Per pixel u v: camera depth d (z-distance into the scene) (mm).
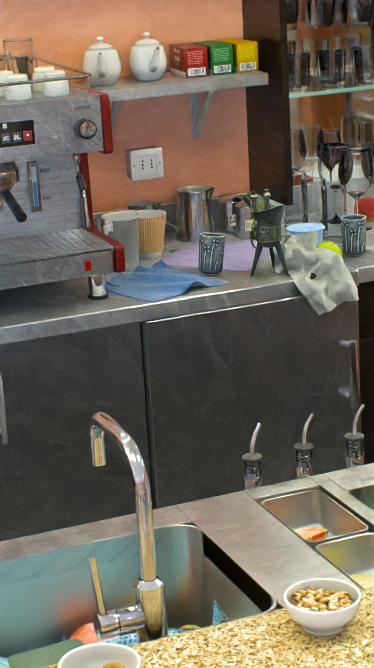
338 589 1849
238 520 2288
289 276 3634
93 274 3463
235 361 3592
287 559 2150
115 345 3493
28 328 3376
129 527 2285
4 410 3383
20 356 3412
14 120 3338
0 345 3388
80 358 3468
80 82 3932
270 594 2050
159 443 3570
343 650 1770
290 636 1809
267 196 3647
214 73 3916
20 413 3446
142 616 1867
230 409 3619
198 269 3746
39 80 3346
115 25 3957
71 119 3386
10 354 3402
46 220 3634
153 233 3844
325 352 3679
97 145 3424
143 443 3582
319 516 2400
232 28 4081
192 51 3879
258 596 2090
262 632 1823
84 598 2261
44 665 1832
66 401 3481
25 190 3596
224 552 2187
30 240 3570
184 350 3535
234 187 4199
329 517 2370
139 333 3508
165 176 4114
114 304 3481
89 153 4016
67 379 3469
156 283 3621
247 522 2279
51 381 3455
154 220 3831
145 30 3991
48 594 2236
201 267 3669
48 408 3469
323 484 2403
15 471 3477
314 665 1741
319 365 3682
